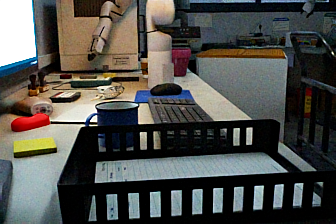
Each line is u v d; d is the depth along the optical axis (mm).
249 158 658
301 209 453
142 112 1055
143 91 1376
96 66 1984
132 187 421
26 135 841
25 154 703
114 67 1993
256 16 4538
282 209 451
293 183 443
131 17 1946
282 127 2690
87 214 473
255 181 437
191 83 1585
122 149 670
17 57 985
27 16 1087
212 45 3864
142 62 1739
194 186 429
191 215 438
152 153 677
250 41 4537
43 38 1942
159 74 1431
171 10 1385
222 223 446
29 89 1457
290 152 708
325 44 1633
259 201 496
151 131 671
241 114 1018
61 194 414
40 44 1878
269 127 694
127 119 731
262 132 695
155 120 894
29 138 817
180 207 482
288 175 440
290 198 448
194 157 666
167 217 436
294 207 482
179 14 4093
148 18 1392
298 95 4139
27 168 642
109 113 723
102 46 1781
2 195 492
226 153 691
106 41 1805
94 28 1943
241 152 695
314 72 4742
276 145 676
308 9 4080
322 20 4612
